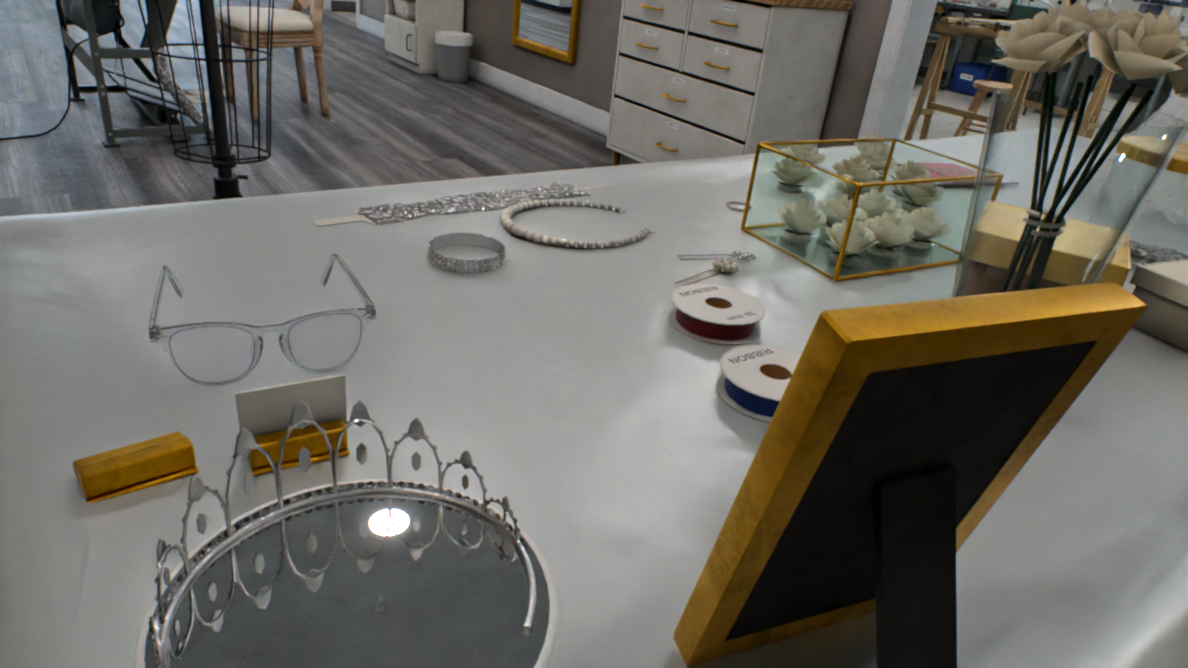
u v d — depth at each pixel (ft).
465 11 18.155
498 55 17.305
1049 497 1.533
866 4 9.785
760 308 2.048
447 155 12.311
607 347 1.897
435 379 1.686
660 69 11.014
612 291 2.195
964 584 1.290
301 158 11.375
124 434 1.406
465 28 18.304
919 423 0.876
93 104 12.821
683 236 2.662
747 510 0.907
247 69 12.491
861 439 0.852
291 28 12.642
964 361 0.824
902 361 0.778
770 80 9.672
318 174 10.801
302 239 2.294
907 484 0.939
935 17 25.680
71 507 1.223
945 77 26.591
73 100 12.867
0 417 1.405
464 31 18.369
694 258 2.470
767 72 9.585
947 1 24.667
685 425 1.628
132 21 20.497
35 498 1.231
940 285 2.502
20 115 11.833
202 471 1.343
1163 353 2.208
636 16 11.222
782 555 0.968
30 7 20.795
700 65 10.365
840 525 0.973
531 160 12.559
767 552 0.945
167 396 1.527
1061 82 23.694
